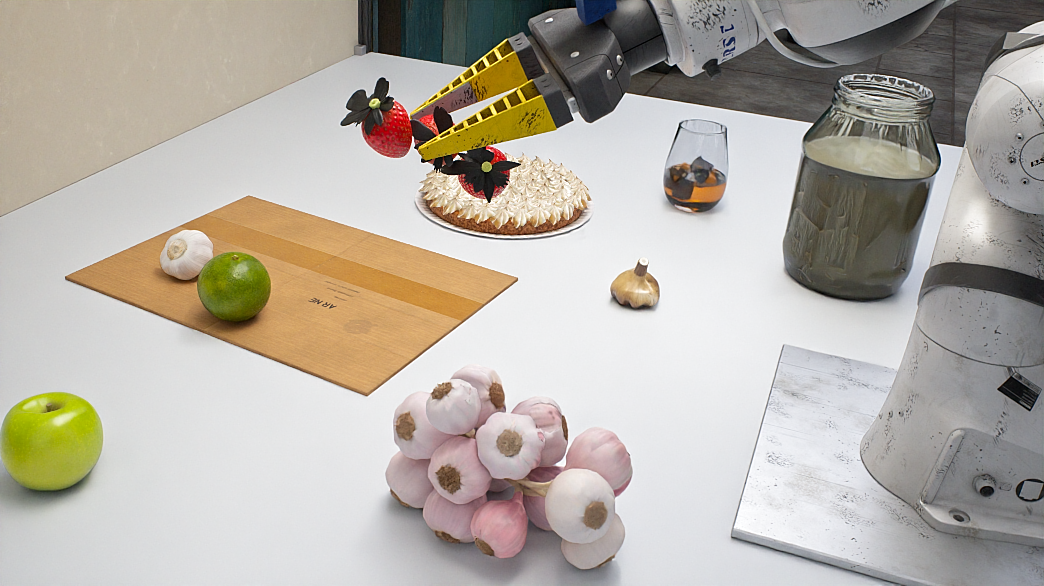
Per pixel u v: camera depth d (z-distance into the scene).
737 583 0.774
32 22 1.257
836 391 1.007
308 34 1.867
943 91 5.476
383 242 1.264
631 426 0.950
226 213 1.313
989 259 0.771
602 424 0.950
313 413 0.938
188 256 1.120
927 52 6.254
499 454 0.725
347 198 1.391
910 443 0.851
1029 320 0.772
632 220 1.382
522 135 0.635
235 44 1.662
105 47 1.385
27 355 0.996
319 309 1.104
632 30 0.646
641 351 1.073
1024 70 0.673
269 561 0.765
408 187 1.439
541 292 1.179
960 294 0.789
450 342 1.066
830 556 0.794
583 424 0.948
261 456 0.877
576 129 1.711
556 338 1.087
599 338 1.092
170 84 1.529
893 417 0.872
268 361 1.013
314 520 0.809
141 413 0.922
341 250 1.236
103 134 1.417
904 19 0.553
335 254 1.226
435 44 2.670
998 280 0.761
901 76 5.705
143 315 1.078
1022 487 0.823
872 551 0.800
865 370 1.046
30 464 0.787
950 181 1.594
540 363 1.040
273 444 0.893
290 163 1.494
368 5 2.023
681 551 0.802
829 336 1.126
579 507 0.708
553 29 0.681
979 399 0.808
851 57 0.584
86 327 1.050
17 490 0.819
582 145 1.641
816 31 0.573
